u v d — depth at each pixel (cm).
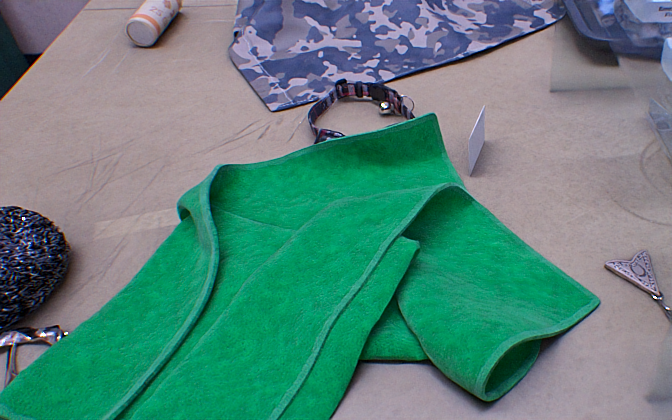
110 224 39.0
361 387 30.2
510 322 30.7
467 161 43.5
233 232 36.6
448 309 31.5
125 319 32.5
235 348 30.8
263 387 29.5
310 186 41.1
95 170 43.0
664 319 33.2
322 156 41.3
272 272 33.2
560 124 46.8
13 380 29.0
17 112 48.4
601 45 53.2
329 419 29.0
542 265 35.7
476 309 31.7
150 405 28.7
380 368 31.0
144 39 55.7
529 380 30.5
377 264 33.1
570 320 32.7
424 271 34.1
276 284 32.9
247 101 49.4
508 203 40.2
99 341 31.4
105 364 30.6
